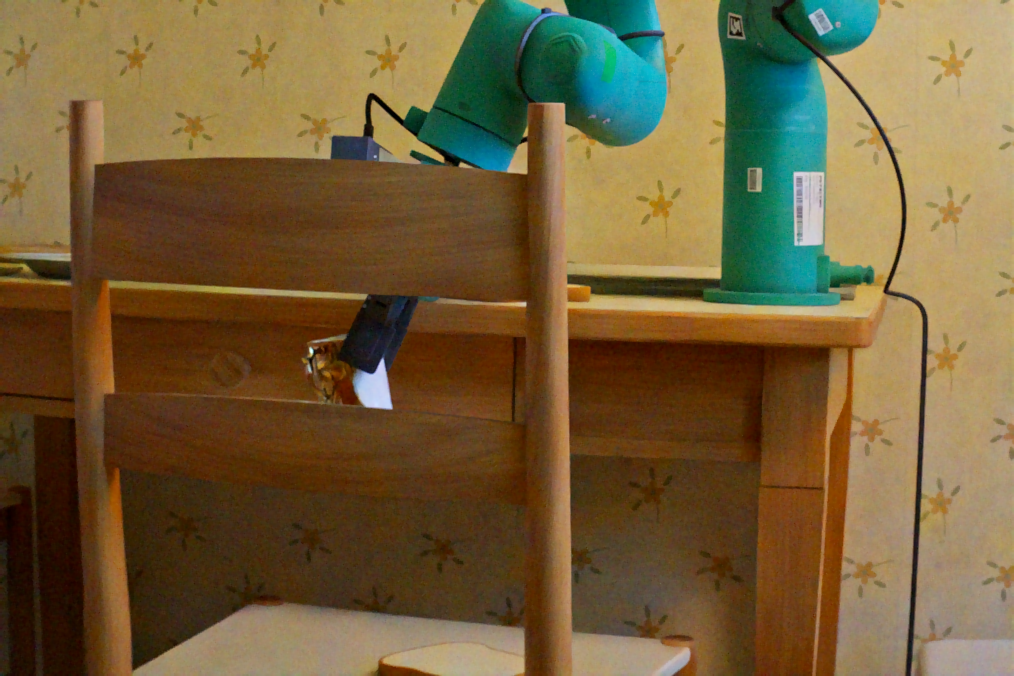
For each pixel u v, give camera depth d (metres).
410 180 1.157
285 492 2.268
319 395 1.360
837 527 2.006
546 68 1.334
